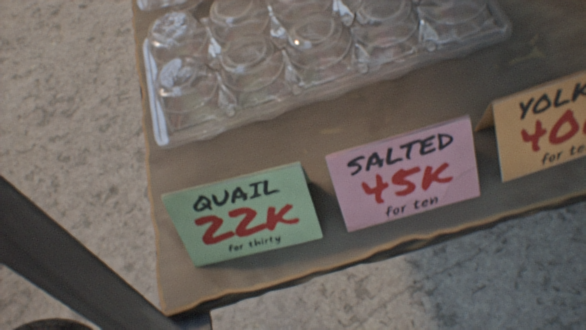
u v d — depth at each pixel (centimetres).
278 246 39.8
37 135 92.7
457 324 64.4
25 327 55.4
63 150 89.9
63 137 91.3
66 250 23.7
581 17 44.8
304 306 69.1
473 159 37.2
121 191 83.5
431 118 42.8
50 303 76.3
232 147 45.2
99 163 87.0
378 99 44.7
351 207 38.3
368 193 37.8
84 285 26.3
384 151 36.2
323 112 45.1
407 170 37.1
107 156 87.4
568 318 62.4
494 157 40.1
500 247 67.9
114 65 97.5
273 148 44.3
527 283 65.2
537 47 44.2
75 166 87.7
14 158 91.1
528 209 37.7
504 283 65.7
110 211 82.1
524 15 46.0
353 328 66.6
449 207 38.9
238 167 44.1
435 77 44.7
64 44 102.9
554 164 38.8
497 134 36.9
